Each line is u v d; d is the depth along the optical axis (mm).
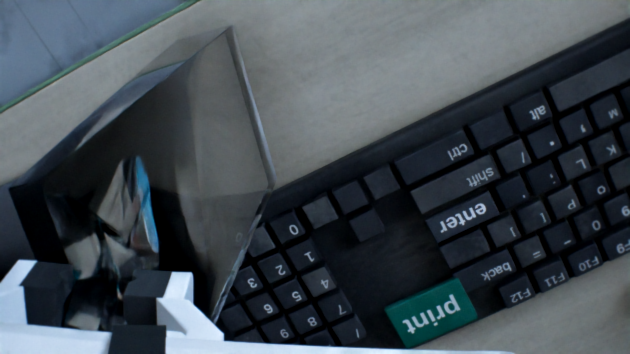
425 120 403
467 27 394
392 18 395
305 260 425
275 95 414
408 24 396
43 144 433
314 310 436
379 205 418
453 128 400
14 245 453
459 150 397
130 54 412
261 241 423
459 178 402
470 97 398
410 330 434
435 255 425
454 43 397
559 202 403
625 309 442
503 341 455
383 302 438
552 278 418
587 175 399
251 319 444
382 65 404
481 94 395
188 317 166
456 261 419
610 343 451
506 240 412
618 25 378
